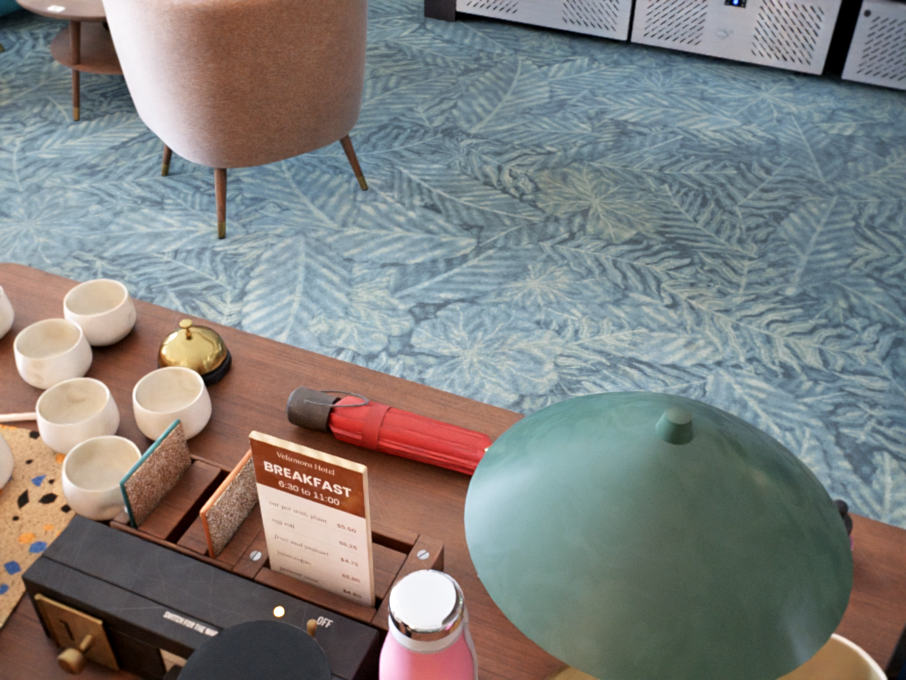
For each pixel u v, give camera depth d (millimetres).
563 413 685
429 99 3737
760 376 2547
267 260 2915
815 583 597
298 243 2985
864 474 2288
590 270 2897
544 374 2542
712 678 562
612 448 610
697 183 3287
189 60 2605
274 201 3166
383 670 725
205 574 853
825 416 2435
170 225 3051
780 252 2982
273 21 2585
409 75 3895
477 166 3354
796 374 2554
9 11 4189
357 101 2982
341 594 898
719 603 569
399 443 1059
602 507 592
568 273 2884
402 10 4409
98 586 842
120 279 2833
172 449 977
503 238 3020
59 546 874
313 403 1081
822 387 2517
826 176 3333
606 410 652
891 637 919
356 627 814
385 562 923
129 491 926
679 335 2671
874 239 3043
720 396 2486
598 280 2860
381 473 1069
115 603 829
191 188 3221
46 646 901
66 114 3605
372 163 3361
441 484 1058
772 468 626
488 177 3299
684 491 583
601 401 678
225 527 931
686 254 2967
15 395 1156
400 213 3121
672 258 2950
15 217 3075
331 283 2831
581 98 3760
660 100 3756
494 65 3977
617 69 3963
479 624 924
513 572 607
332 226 3059
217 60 2601
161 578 849
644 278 2870
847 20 4387
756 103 3747
